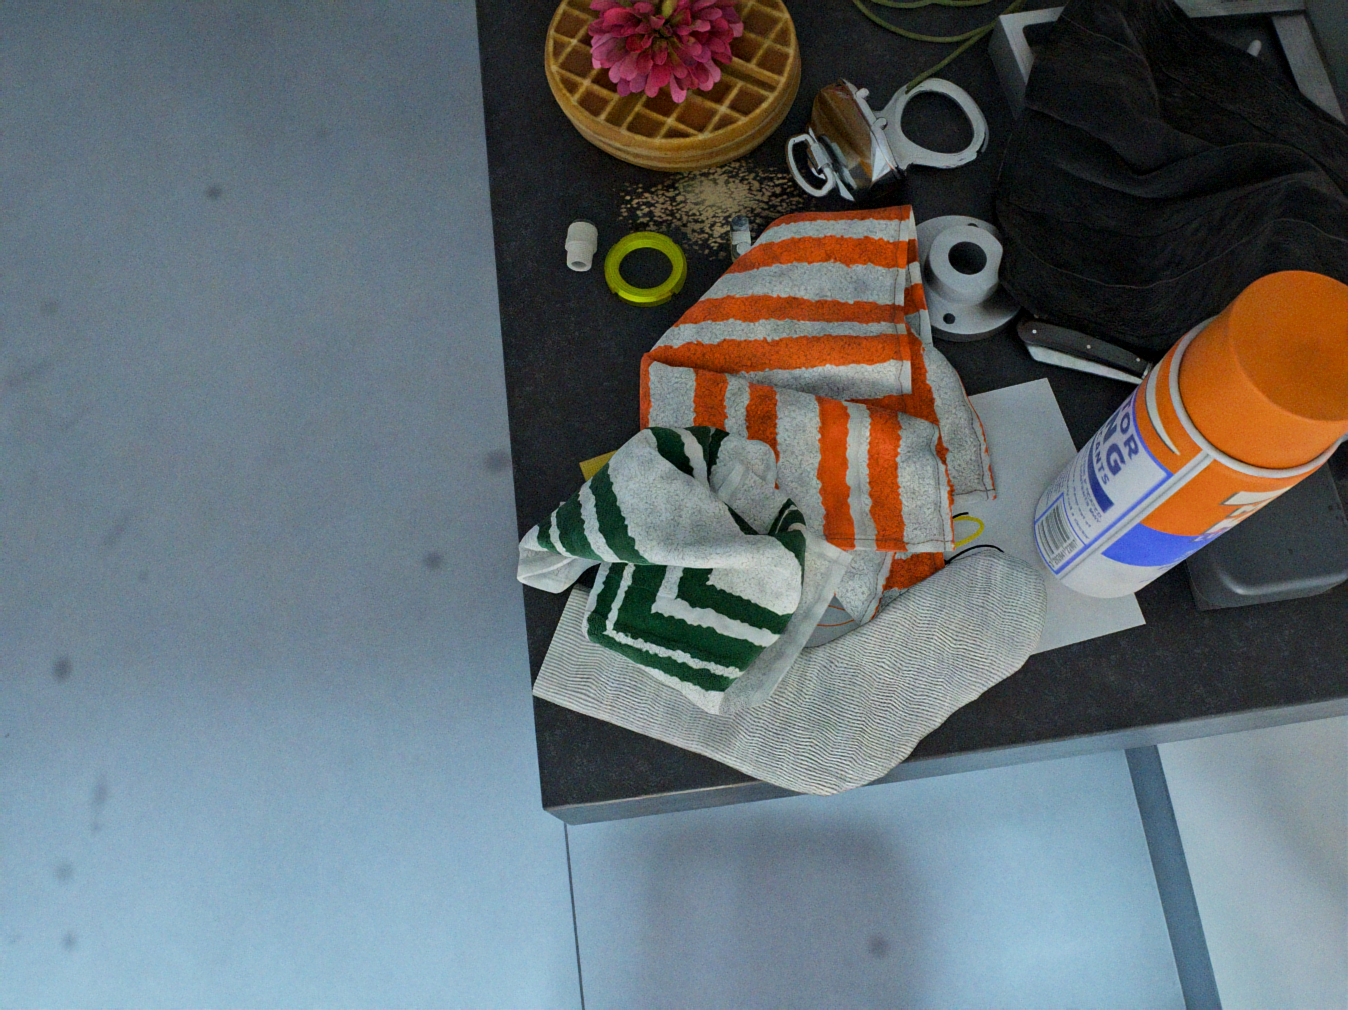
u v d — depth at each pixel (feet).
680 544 1.956
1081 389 2.278
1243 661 2.083
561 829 4.831
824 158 2.401
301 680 5.060
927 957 4.640
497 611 5.164
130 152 6.064
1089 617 2.113
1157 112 2.378
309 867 4.781
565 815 2.148
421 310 5.704
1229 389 1.427
